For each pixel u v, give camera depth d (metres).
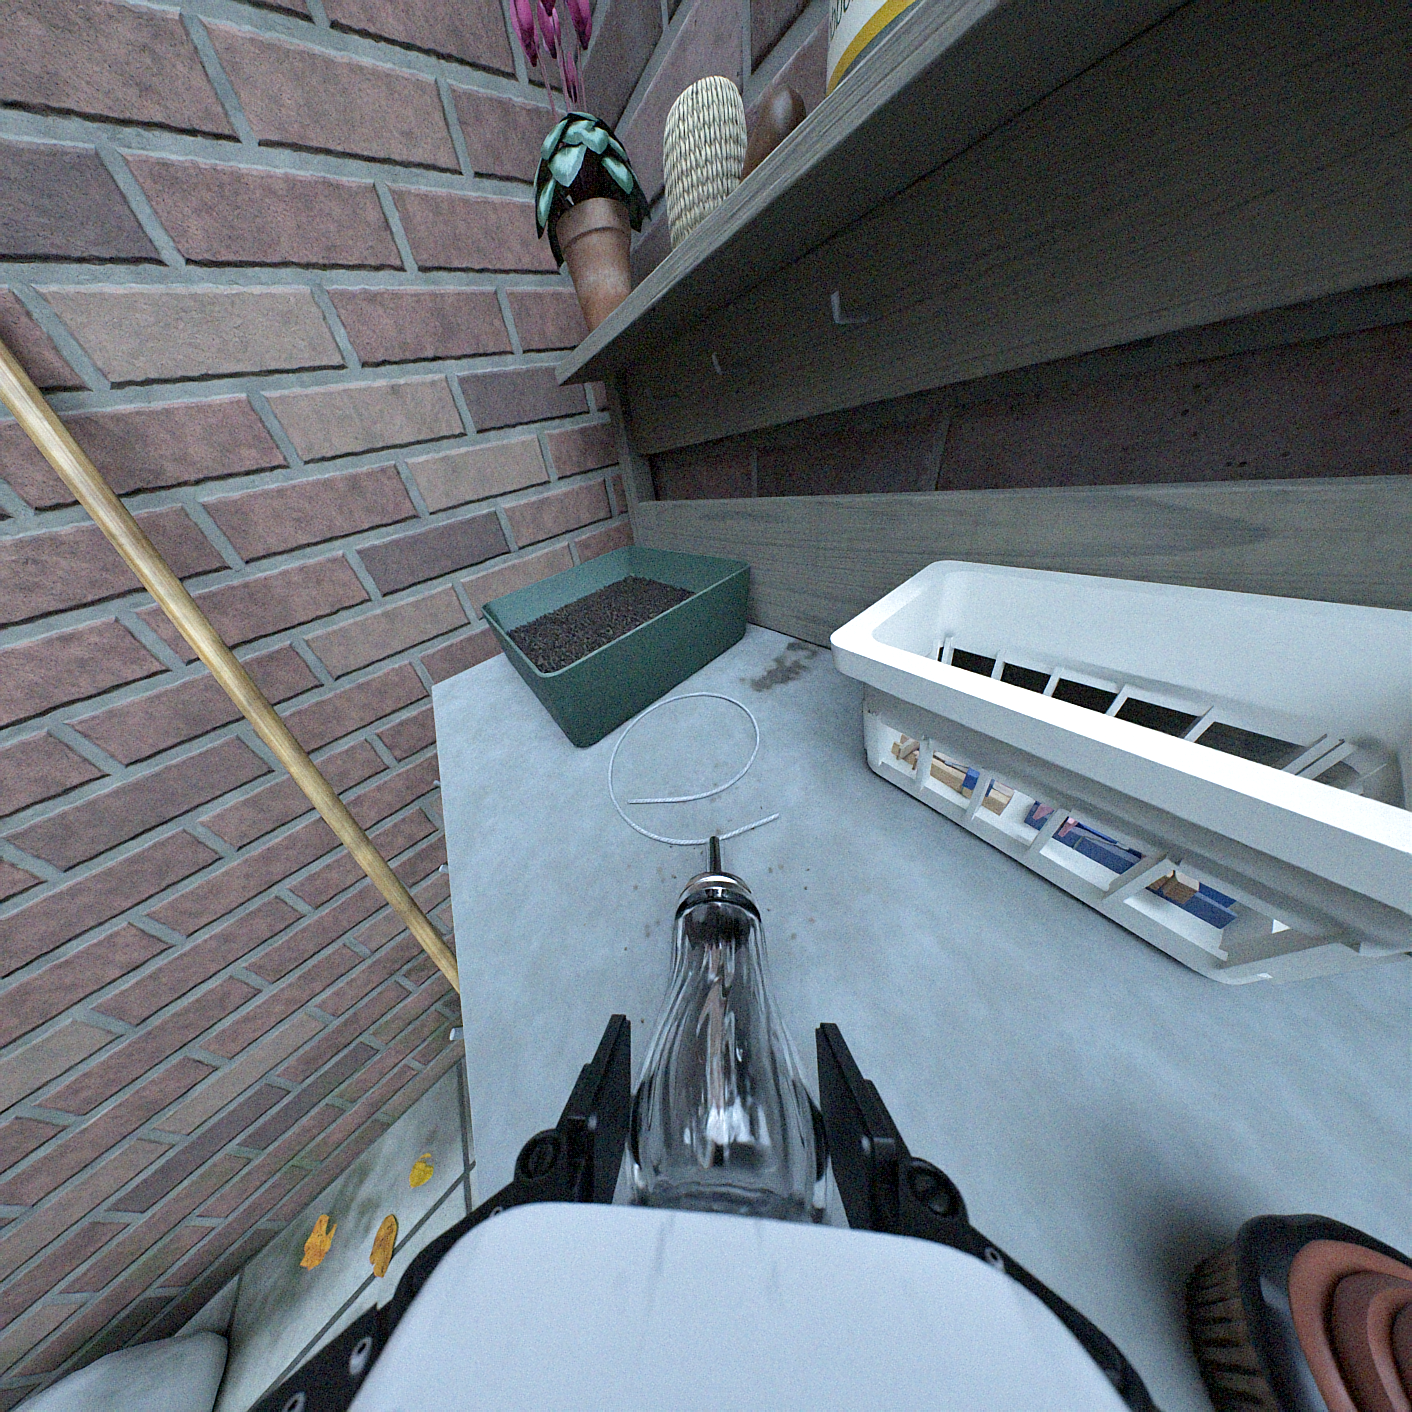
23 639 0.351
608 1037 0.109
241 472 0.401
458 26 0.396
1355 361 0.159
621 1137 0.105
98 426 0.340
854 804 0.243
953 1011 0.155
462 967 0.211
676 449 0.558
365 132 0.380
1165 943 0.150
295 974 0.604
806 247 0.279
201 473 0.385
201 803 0.466
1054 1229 0.112
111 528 0.327
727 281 0.305
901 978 0.167
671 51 0.338
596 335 0.401
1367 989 0.137
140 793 0.431
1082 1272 0.106
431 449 0.496
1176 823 0.129
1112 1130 0.124
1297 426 0.175
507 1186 0.077
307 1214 0.757
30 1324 0.530
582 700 0.319
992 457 0.267
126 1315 0.610
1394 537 0.145
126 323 0.332
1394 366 0.154
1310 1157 0.113
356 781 0.569
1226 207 0.155
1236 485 0.171
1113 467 0.224
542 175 0.374
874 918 0.188
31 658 0.357
